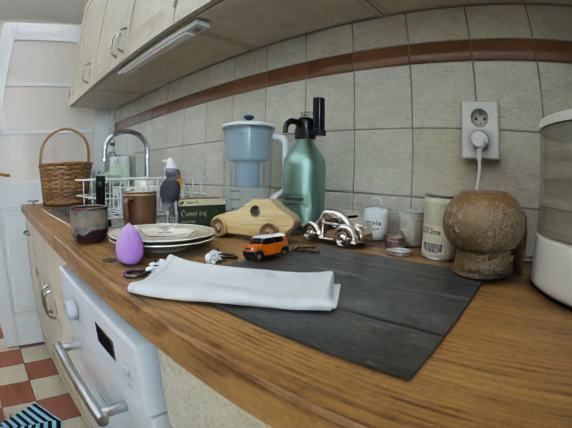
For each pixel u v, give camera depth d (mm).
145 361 358
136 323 332
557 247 296
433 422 150
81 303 511
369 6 661
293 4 685
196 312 312
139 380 357
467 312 304
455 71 613
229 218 707
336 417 166
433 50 638
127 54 987
